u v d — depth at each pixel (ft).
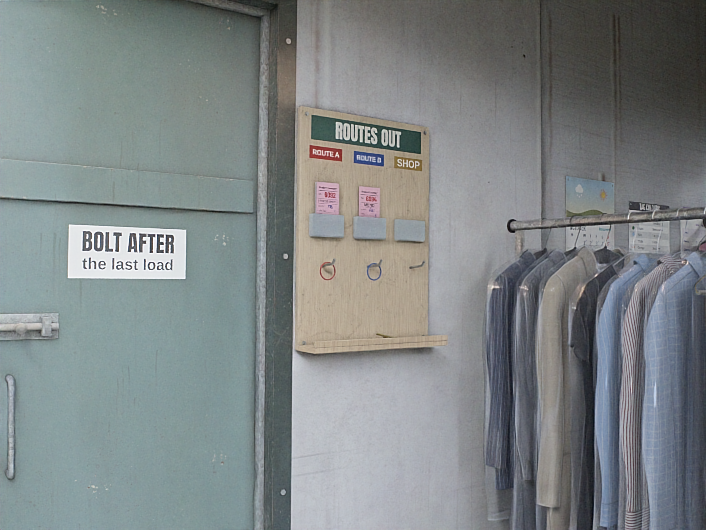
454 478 7.447
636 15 9.468
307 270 6.384
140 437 5.810
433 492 7.279
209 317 6.176
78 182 5.517
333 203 6.503
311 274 6.408
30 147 5.351
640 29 9.515
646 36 9.594
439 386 7.341
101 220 5.655
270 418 6.263
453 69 7.513
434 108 7.351
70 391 5.497
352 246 6.668
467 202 7.600
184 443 6.027
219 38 6.258
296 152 6.402
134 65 5.819
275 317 6.248
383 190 6.884
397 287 6.967
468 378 7.577
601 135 8.962
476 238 7.669
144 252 5.851
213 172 6.214
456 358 7.481
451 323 7.446
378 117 6.935
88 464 5.565
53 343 5.431
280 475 6.253
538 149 8.265
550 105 8.402
